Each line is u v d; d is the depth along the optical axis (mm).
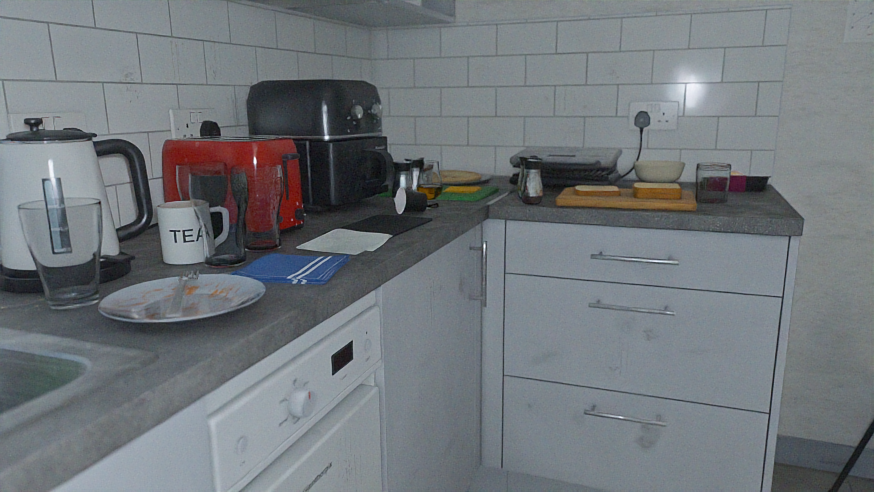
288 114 1495
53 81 1171
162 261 1104
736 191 1818
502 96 2197
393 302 1189
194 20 1488
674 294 1561
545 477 1788
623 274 1593
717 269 1515
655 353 1608
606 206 1580
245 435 795
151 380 638
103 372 652
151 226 1354
